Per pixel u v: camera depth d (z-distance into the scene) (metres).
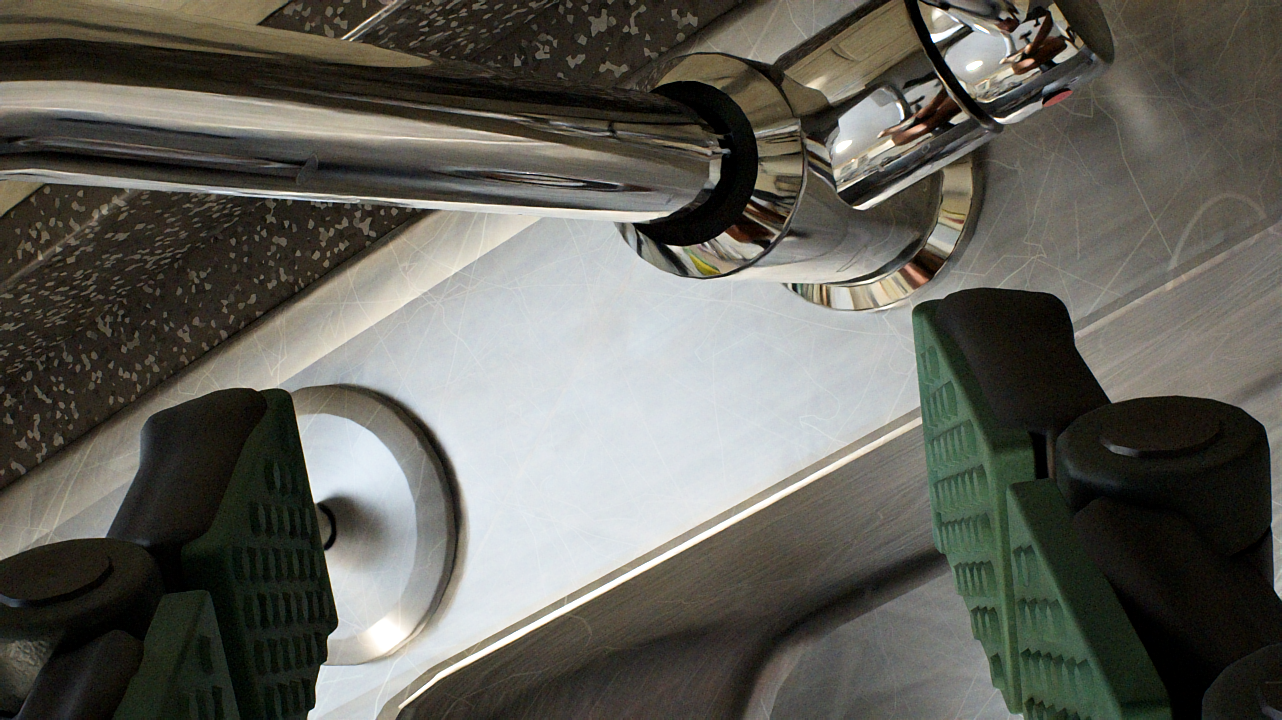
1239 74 0.444
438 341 0.533
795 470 0.491
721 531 0.504
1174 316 0.482
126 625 0.166
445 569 0.529
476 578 0.529
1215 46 0.446
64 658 0.162
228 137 0.282
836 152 0.415
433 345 0.534
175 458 0.191
